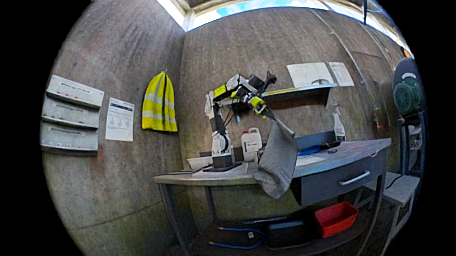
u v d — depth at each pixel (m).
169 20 0.985
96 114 0.356
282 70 0.962
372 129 0.643
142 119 0.716
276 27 1.017
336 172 0.325
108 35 0.290
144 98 0.768
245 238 0.629
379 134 0.599
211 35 1.252
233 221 0.890
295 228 0.606
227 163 0.542
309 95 0.857
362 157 0.277
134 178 0.579
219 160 0.541
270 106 0.964
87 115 0.291
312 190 0.346
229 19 1.221
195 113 1.155
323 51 0.849
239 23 1.162
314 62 0.877
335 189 0.317
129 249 0.272
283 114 0.929
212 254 0.474
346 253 0.244
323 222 0.537
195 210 1.055
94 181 0.285
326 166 0.326
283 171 0.351
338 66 0.792
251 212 0.910
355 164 0.300
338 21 0.753
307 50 0.902
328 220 0.528
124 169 0.521
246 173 0.454
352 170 0.302
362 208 0.563
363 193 0.600
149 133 0.796
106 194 0.337
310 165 0.359
